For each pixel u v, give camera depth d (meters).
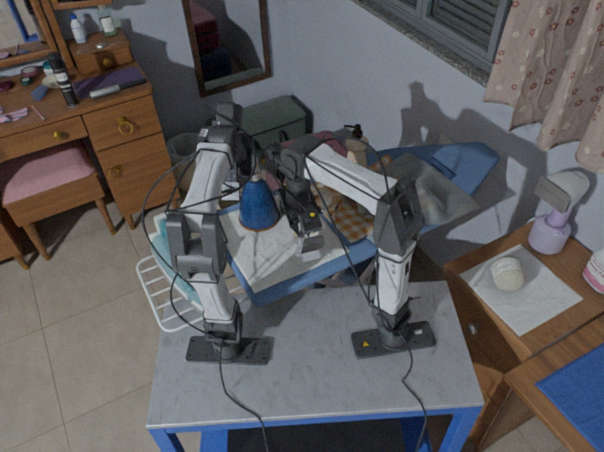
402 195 0.964
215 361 1.221
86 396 2.026
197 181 0.957
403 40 1.962
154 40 2.496
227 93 2.884
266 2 2.653
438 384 1.175
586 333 1.289
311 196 1.190
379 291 1.123
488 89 1.490
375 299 1.143
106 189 2.882
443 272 2.311
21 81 2.195
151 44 2.501
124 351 2.161
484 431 1.679
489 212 1.889
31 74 2.237
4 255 2.330
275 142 1.116
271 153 1.083
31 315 2.302
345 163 0.993
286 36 2.837
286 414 1.136
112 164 2.304
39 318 2.289
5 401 2.021
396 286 1.075
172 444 1.208
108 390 2.041
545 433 1.874
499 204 1.824
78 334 2.226
